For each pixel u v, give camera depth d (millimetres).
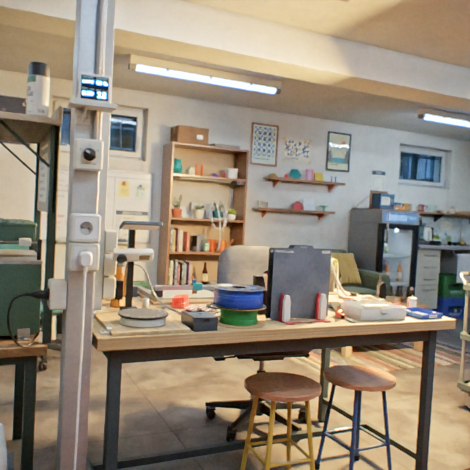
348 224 6346
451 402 3436
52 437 2605
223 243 5392
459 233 7141
